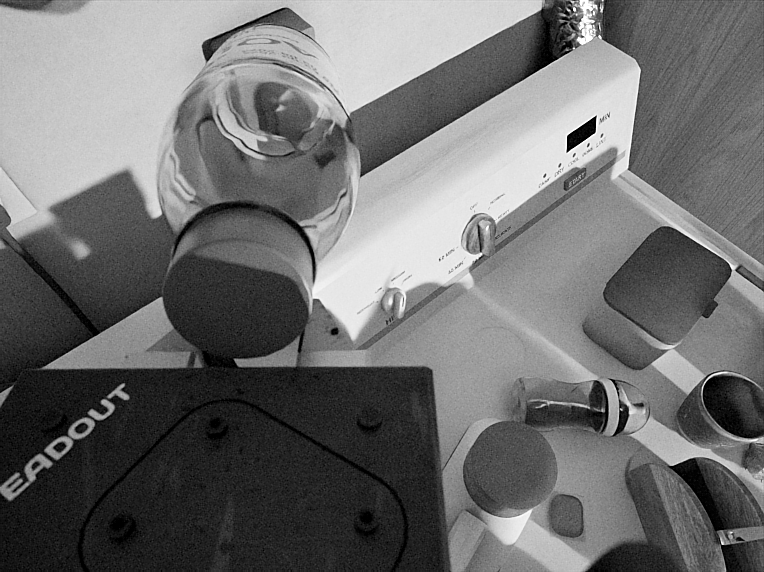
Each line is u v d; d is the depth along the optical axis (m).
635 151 1.074
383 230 0.640
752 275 0.822
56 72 0.460
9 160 0.485
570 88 0.777
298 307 0.153
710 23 0.838
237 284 0.146
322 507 0.114
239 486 0.117
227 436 0.126
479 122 0.736
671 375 0.732
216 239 0.140
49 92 0.468
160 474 0.120
